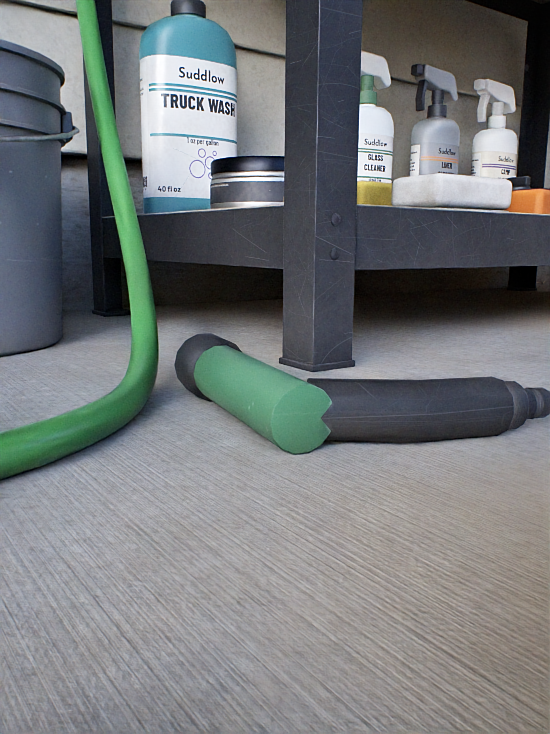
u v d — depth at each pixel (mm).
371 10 1054
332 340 477
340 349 483
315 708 131
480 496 243
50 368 477
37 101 516
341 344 483
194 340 386
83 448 287
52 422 269
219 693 136
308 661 146
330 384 295
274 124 981
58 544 201
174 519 220
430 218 520
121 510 227
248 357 340
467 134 1230
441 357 537
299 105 452
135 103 855
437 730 126
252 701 133
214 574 184
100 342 600
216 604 169
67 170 843
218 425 333
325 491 246
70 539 205
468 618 164
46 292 554
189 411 360
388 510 229
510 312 893
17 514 223
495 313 878
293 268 477
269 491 246
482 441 310
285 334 494
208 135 782
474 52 1204
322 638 155
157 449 294
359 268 485
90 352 546
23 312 529
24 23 768
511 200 763
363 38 1050
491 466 275
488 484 255
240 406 308
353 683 139
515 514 227
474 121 1238
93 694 135
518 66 1281
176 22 739
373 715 130
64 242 856
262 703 133
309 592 175
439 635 156
